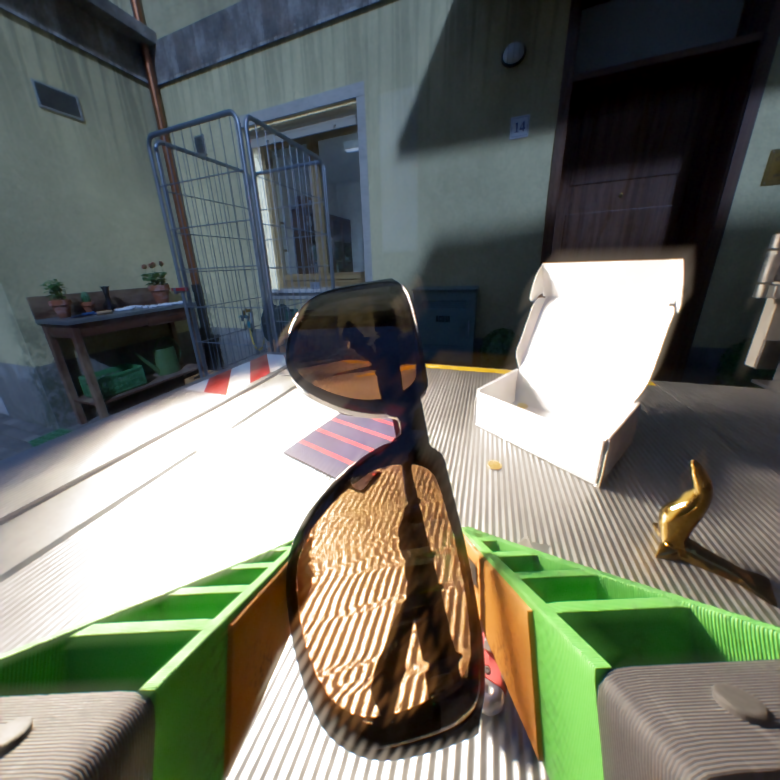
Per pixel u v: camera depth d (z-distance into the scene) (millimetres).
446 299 2495
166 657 51
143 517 385
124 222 3027
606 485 402
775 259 662
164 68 3079
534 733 53
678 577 285
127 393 2768
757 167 1860
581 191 2385
